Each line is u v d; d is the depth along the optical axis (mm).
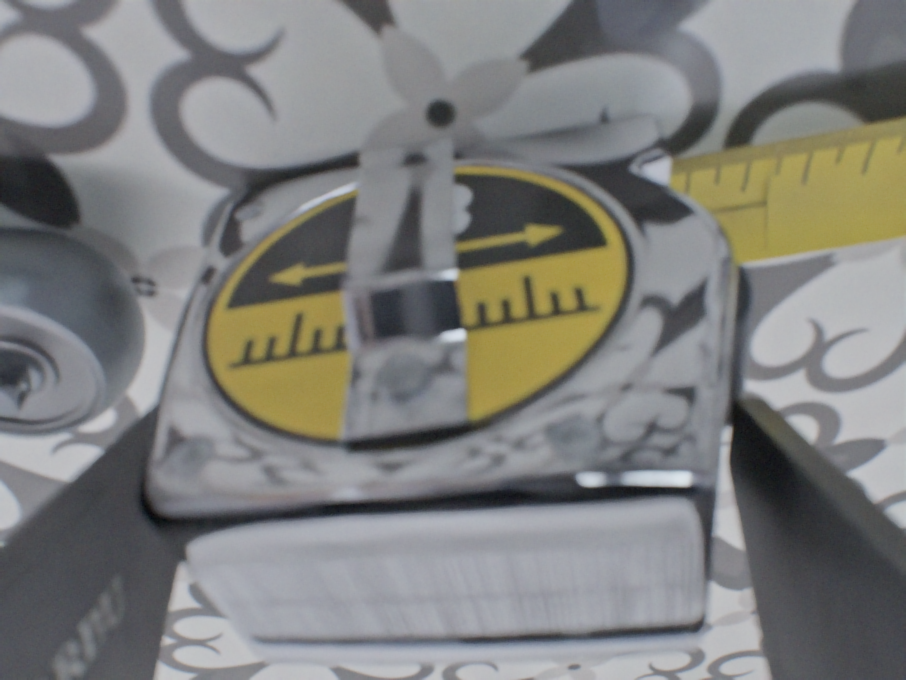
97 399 121
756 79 122
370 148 126
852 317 159
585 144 116
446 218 96
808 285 152
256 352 93
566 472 72
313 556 79
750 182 128
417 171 107
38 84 116
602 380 79
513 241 100
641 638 89
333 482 75
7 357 113
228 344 95
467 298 93
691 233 95
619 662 263
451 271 87
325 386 86
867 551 70
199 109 120
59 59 113
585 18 114
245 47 114
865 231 133
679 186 128
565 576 80
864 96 125
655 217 98
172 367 94
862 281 152
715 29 116
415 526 74
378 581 82
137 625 87
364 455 77
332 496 74
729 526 209
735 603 239
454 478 73
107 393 120
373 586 83
